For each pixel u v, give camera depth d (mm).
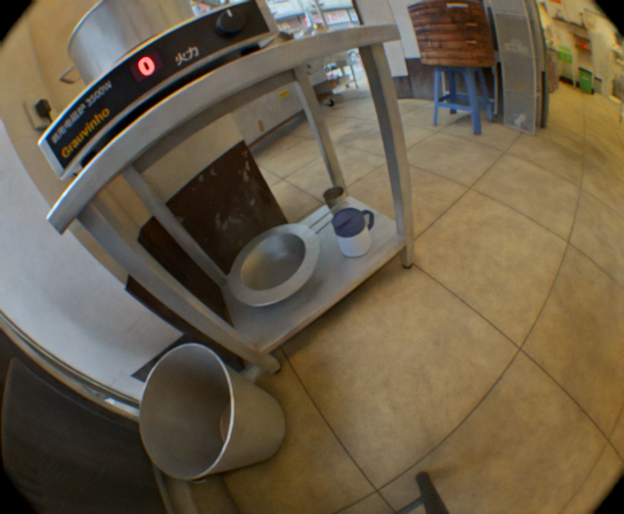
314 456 436
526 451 235
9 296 168
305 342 670
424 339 548
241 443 320
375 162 1224
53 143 120
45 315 249
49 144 116
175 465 291
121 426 308
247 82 217
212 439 484
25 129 127
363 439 434
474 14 539
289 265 688
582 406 200
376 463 382
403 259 684
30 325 222
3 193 113
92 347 352
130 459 258
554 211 585
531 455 219
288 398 566
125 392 460
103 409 307
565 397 254
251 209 872
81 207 176
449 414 398
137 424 388
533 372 352
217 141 681
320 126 628
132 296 372
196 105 203
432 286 639
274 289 546
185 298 354
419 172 1030
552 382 303
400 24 1322
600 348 245
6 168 103
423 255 722
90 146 157
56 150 127
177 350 452
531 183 718
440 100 1266
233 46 185
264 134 1944
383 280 718
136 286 395
